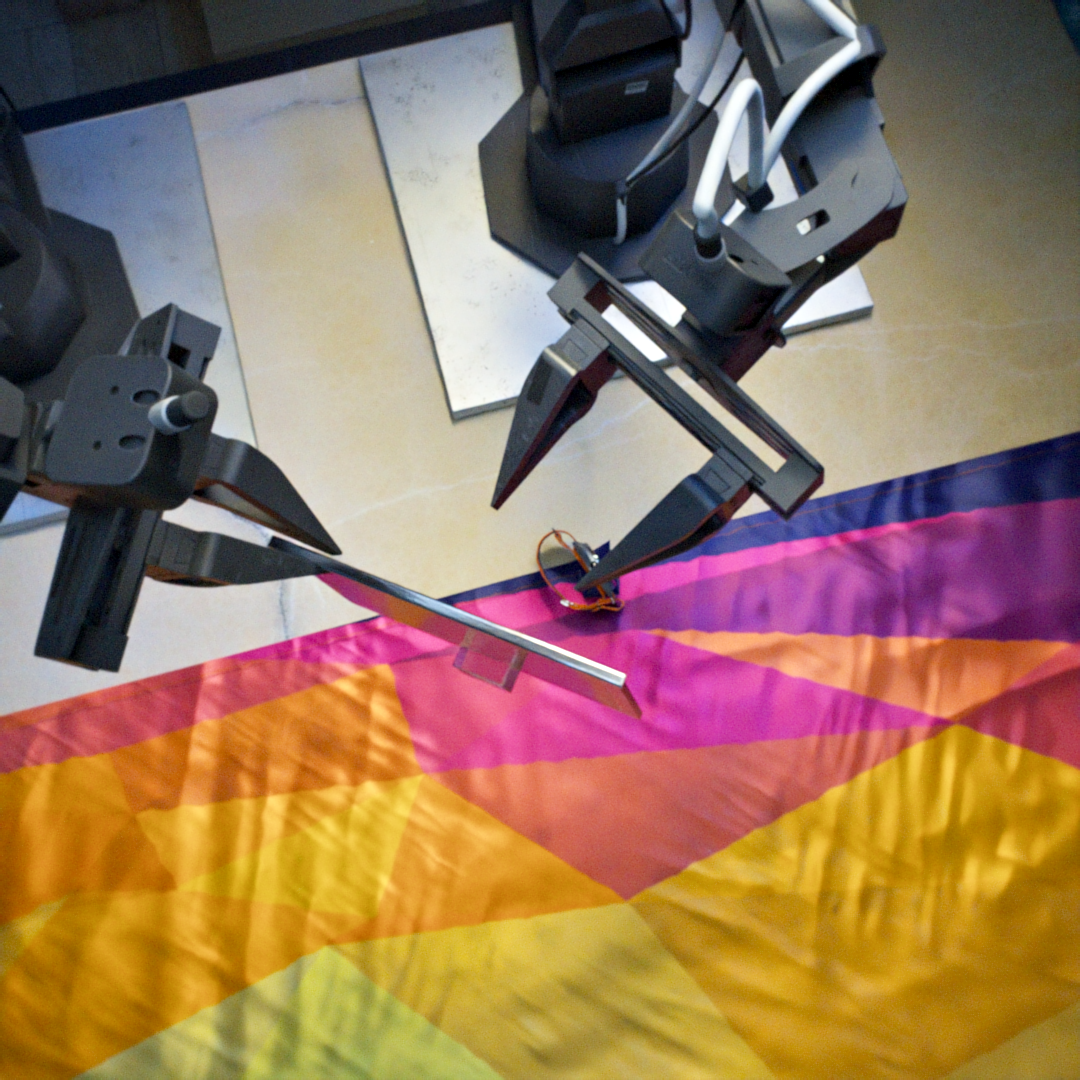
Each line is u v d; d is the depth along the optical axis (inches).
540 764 34.37
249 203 40.45
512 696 35.00
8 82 81.02
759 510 36.68
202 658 35.57
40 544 36.78
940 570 35.94
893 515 36.51
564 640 35.49
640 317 21.98
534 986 32.51
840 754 34.30
